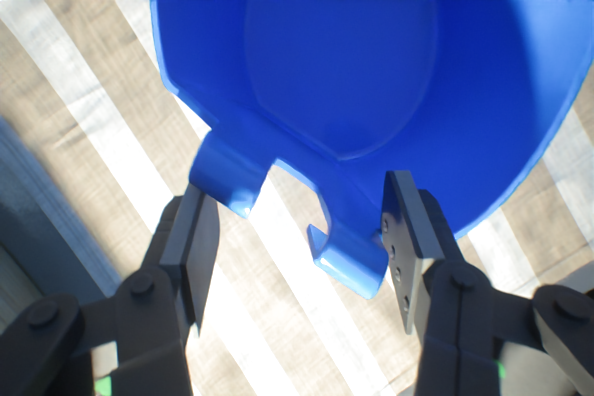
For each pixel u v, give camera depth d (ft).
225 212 0.755
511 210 0.754
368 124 0.715
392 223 0.387
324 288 0.783
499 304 0.292
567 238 0.764
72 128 0.727
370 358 0.810
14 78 0.712
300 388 0.822
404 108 0.710
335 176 0.594
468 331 0.255
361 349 0.806
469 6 0.610
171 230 0.343
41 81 0.713
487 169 0.508
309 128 0.716
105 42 0.700
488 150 0.522
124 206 0.753
